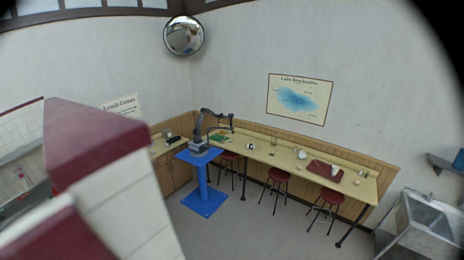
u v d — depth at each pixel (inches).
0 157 46.43
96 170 6.20
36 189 61.61
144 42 79.76
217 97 108.20
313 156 83.22
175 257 13.11
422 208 50.66
